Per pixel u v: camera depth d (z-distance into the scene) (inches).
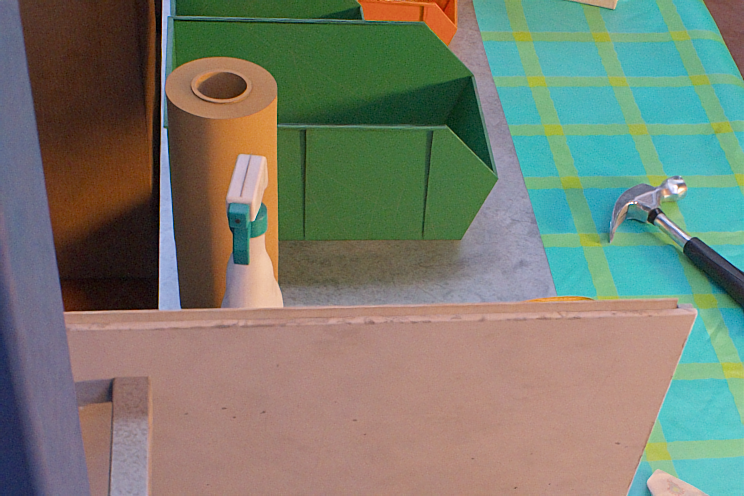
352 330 36.33
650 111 69.16
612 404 40.70
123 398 36.10
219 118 47.71
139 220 103.84
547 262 60.13
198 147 48.67
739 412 54.75
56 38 92.13
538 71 70.75
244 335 35.92
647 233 62.22
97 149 98.87
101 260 106.02
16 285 20.73
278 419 39.11
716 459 52.83
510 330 37.22
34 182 23.06
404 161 57.18
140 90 95.92
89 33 92.20
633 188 62.71
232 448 39.97
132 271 107.24
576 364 38.86
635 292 59.26
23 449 22.86
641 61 72.43
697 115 69.27
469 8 74.51
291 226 58.85
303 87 63.11
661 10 76.14
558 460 42.79
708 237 62.47
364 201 58.39
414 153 56.95
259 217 46.14
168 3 71.79
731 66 72.93
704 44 73.87
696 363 56.51
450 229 60.09
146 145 99.22
